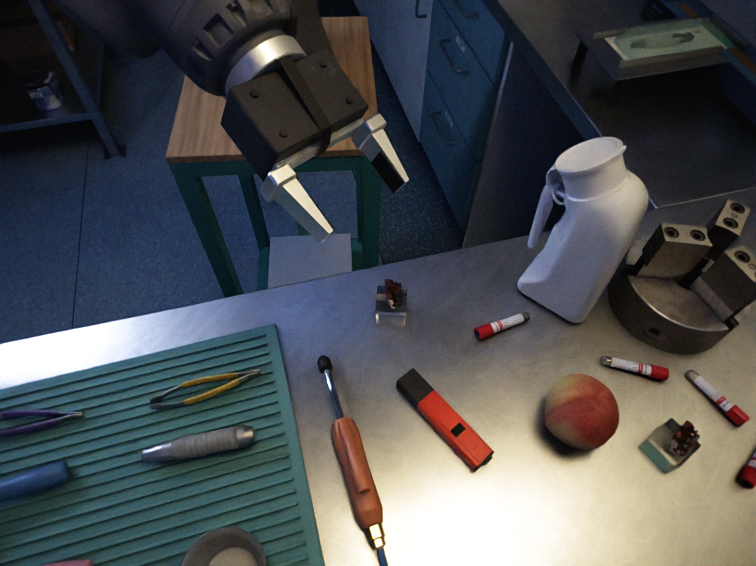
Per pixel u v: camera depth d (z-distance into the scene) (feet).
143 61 8.397
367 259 3.732
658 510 1.806
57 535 1.727
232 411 1.969
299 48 1.231
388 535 1.753
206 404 1.996
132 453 1.885
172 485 1.813
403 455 1.907
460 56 4.865
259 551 1.572
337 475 1.863
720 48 3.048
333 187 6.804
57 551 1.700
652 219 2.585
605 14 3.710
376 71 8.296
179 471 1.840
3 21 6.865
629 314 2.167
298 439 1.924
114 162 7.036
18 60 7.143
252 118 1.149
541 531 1.764
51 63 7.108
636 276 2.126
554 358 2.139
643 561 1.714
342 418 1.898
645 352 2.159
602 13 3.718
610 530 1.768
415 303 2.285
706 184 2.732
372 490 1.762
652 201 2.657
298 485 1.829
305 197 1.194
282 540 1.728
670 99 3.148
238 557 1.675
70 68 6.001
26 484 1.730
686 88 3.215
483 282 2.353
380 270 2.385
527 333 2.205
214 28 1.140
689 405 2.028
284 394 2.023
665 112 3.075
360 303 2.282
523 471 1.878
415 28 5.974
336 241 5.225
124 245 6.217
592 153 1.762
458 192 5.697
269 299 2.288
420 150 7.234
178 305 5.742
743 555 1.727
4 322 5.593
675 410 2.016
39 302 5.743
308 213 1.191
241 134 1.218
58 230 6.340
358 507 1.731
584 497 1.828
